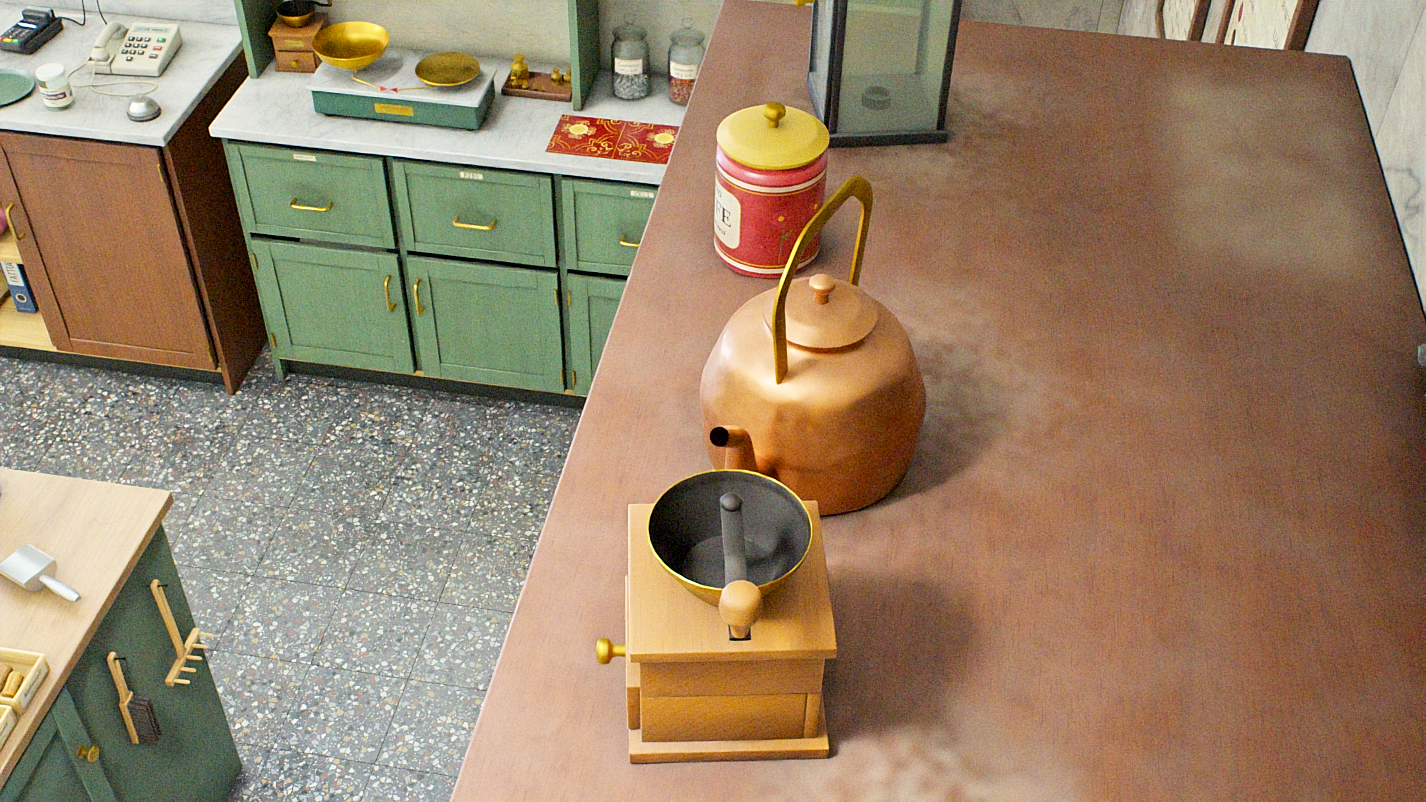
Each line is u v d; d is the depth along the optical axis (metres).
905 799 0.981
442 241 4.019
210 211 4.148
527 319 4.153
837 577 1.122
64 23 4.232
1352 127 1.598
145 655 2.946
